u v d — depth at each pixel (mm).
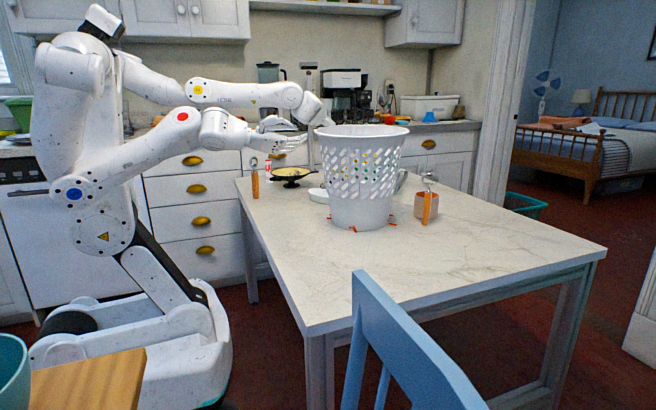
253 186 1375
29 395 382
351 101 2396
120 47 1805
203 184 1792
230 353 1198
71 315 1103
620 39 4640
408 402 1314
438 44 2327
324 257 911
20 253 1623
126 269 1039
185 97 1122
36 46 1696
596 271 2198
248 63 2231
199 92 1117
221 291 2046
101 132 922
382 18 2416
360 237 1027
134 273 1051
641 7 4381
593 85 5030
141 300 1216
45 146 719
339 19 2327
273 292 2028
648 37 4349
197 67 2145
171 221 1798
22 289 1672
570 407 1284
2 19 1792
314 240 1012
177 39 1888
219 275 1977
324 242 998
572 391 1350
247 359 1533
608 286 2035
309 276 822
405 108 2404
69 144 740
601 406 1286
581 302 996
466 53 2286
